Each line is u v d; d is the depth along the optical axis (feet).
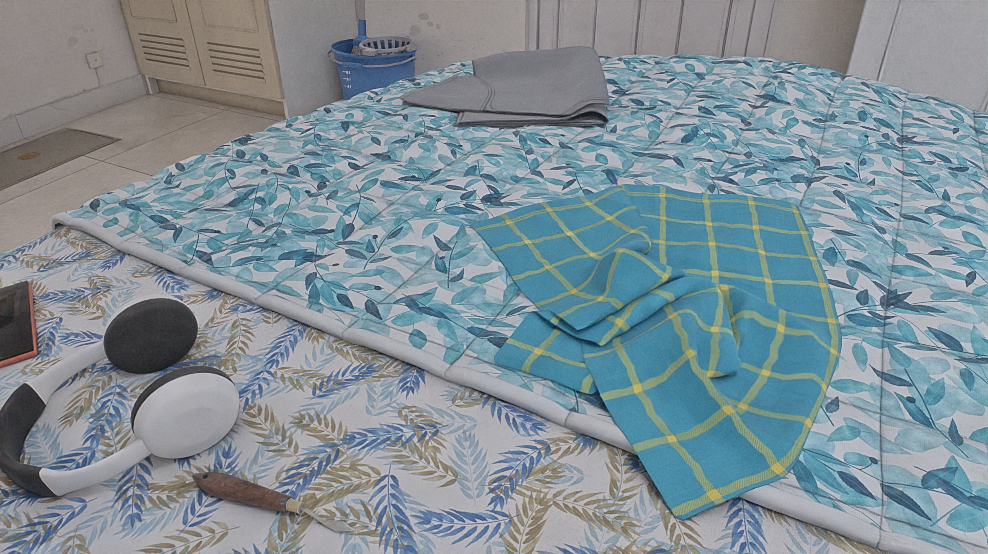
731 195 2.782
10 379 1.952
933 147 3.224
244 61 8.396
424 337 2.071
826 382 1.827
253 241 2.571
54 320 2.207
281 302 2.208
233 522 1.532
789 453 1.592
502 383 1.862
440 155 3.259
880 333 2.078
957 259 2.369
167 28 8.806
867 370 1.917
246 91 8.661
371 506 1.564
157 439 1.589
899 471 1.592
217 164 3.207
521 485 1.612
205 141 8.128
